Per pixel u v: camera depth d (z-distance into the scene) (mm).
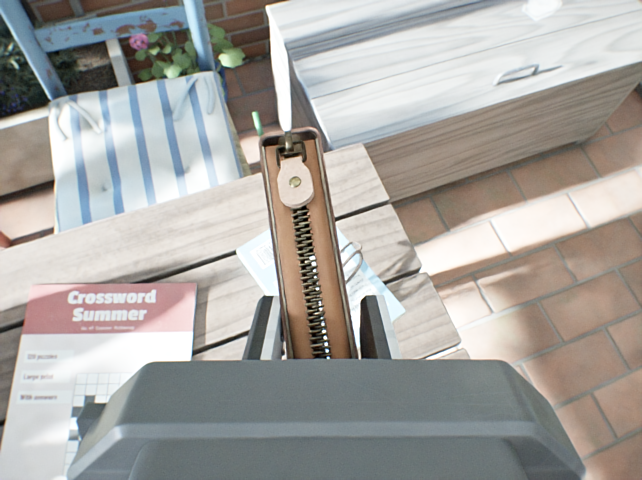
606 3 1390
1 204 1530
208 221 736
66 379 632
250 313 687
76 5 1336
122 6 1445
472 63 1270
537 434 113
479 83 1246
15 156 1391
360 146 804
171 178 1022
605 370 1445
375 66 1247
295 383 124
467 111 1212
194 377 126
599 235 1616
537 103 1358
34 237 1495
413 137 1264
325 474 104
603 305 1523
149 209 738
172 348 656
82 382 632
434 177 1527
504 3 1361
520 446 114
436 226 1593
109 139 1045
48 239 710
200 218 737
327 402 118
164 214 736
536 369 1434
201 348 668
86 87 1382
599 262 1579
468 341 1455
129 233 721
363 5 1325
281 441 111
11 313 666
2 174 1431
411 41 1286
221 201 750
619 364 1455
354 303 674
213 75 1138
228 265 712
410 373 128
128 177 1018
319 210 190
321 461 107
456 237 1582
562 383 1423
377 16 1313
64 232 716
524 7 1360
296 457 108
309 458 107
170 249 715
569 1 1382
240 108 1724
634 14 1381
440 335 691
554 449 116
